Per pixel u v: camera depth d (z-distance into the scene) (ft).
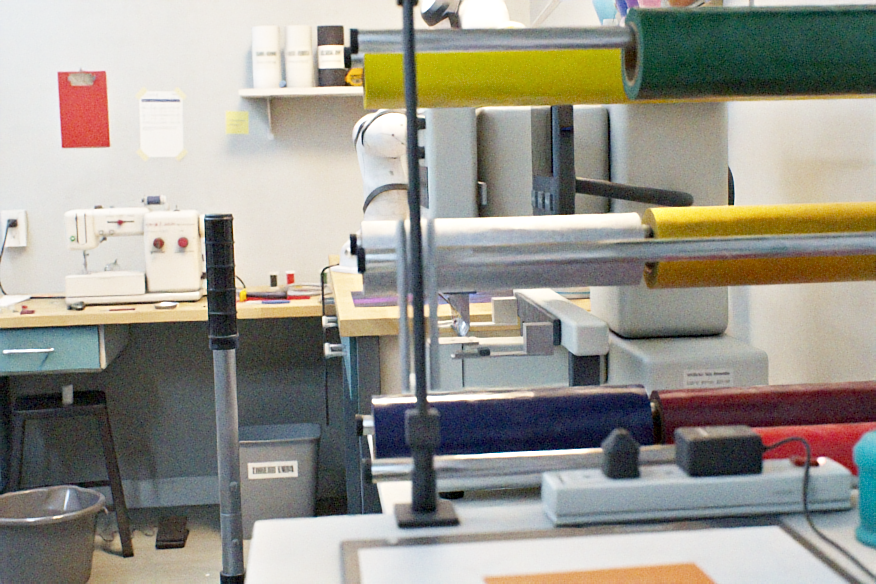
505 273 4.626
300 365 14.812
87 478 14.694
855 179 6.074
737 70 3.927
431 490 3.521
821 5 4.015
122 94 14.304
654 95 3.979
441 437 4.624
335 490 14.978
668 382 5.905
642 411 4.713
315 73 14.495
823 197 6.460
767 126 7.211
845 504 3.487
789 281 4.787
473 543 3.204
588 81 4.584
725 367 5.925
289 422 14.866
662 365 5.894
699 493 3.440
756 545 3.123
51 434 14.602
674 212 4.722
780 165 7.034
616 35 3.969
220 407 6.438
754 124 7.420
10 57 14.142
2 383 14.247
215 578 12.237
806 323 6.744
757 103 7.358
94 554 13.067
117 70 14.272
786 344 7.042
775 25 3.928
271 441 13.221
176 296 13.062
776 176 7.100
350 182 14.659
